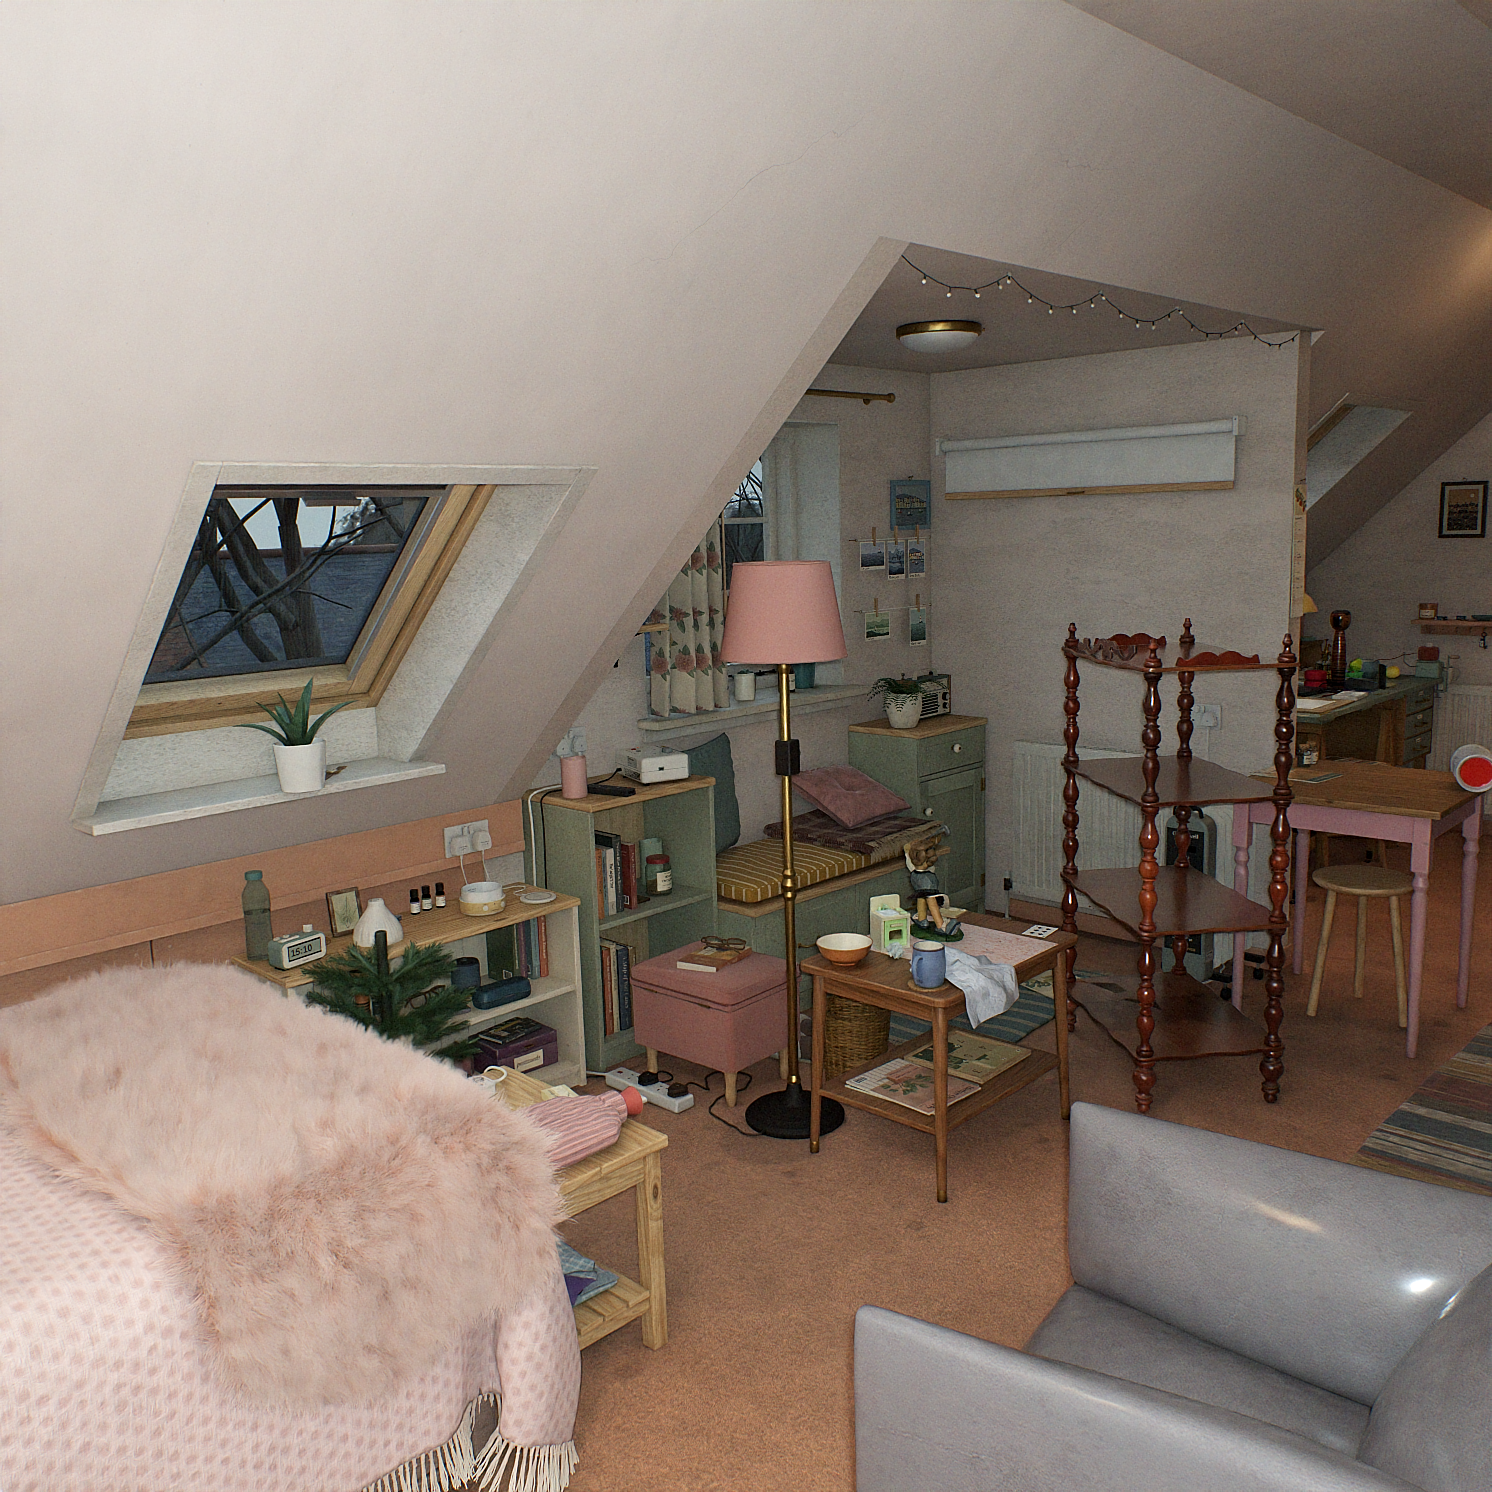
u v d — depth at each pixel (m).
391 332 2.248
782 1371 2.595
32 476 2.094
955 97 2.520
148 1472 1.837
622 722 4.400
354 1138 2.110
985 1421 1.456
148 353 2.022
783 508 5.237
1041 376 5.068
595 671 3.640
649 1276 2.647
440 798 3.767
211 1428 1.897
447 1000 3.066
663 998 3.845
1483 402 6.149
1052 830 5.201
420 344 2.305
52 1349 1.736
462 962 3.832
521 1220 2.221
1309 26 2.627
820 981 3.401
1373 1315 1.724
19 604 2.302
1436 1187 1.789
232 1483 1.929
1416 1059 3.963
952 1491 1.494
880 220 2.701
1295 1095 3.744
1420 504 6.611
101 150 1.728
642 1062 4.105
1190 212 3.332
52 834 2.909
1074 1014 4.255
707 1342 2.693
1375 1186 1.809
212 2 1.650
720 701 4.526
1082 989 4.152
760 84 2.235
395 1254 2.054
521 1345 2.235
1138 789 3.681
